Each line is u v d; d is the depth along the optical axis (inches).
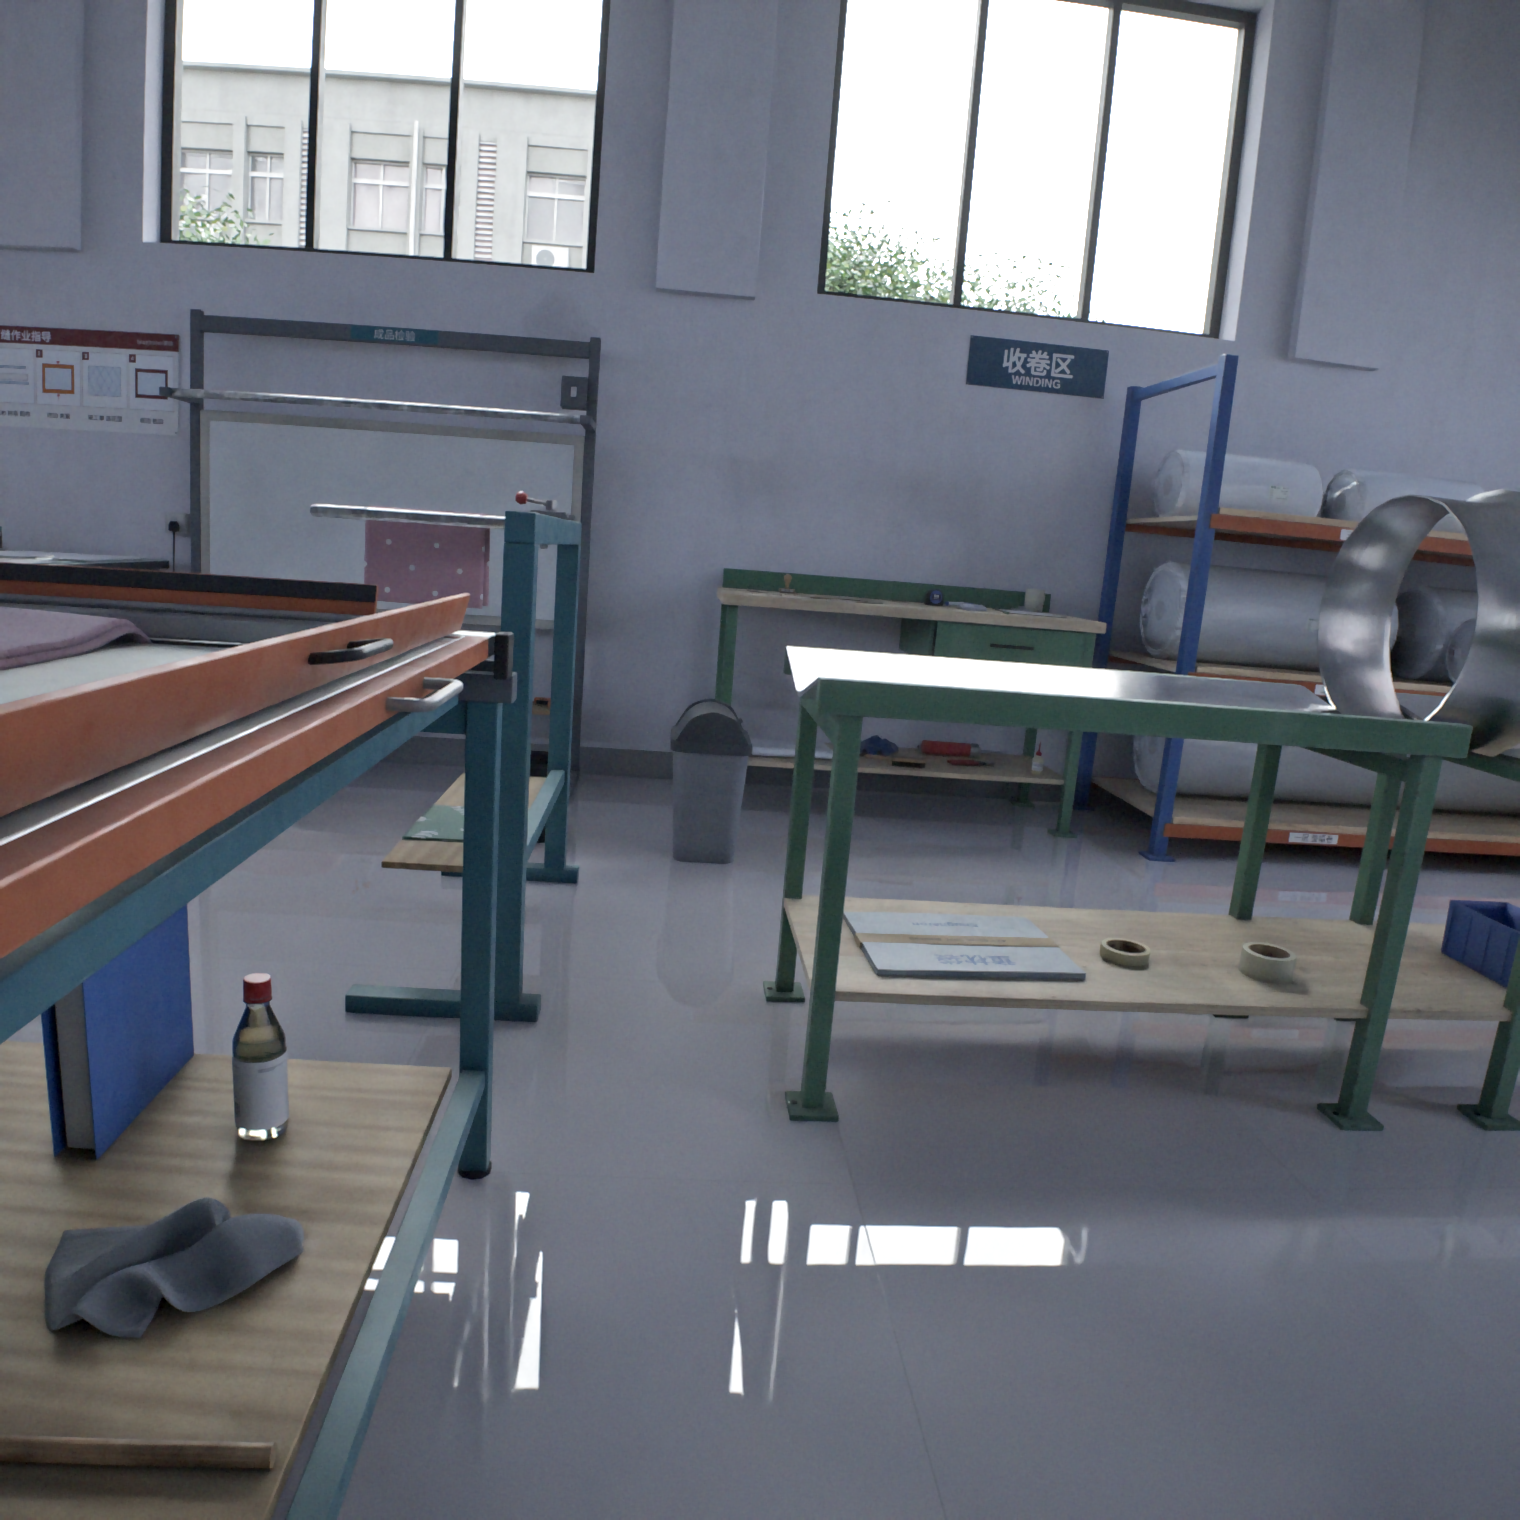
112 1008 51.02
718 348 168.78
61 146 153.83
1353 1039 79.57
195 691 24.22
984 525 177.20
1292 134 167.42
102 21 152.68
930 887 132.50
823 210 165.53
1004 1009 97.15
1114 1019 96.57
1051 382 173.04
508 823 83.76
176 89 161.03
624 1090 77.58
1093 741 181.69
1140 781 178.29
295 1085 58.72
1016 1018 95.36
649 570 175.13
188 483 167.44
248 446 162.02
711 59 157.80
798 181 164.41
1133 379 173.90
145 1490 32.67
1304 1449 48.00
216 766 23.11
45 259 159.06
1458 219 171.76
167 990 57.07
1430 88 167.13
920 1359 52.84
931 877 136.78
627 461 171.40
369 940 101.55
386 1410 46.87
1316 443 177.97
